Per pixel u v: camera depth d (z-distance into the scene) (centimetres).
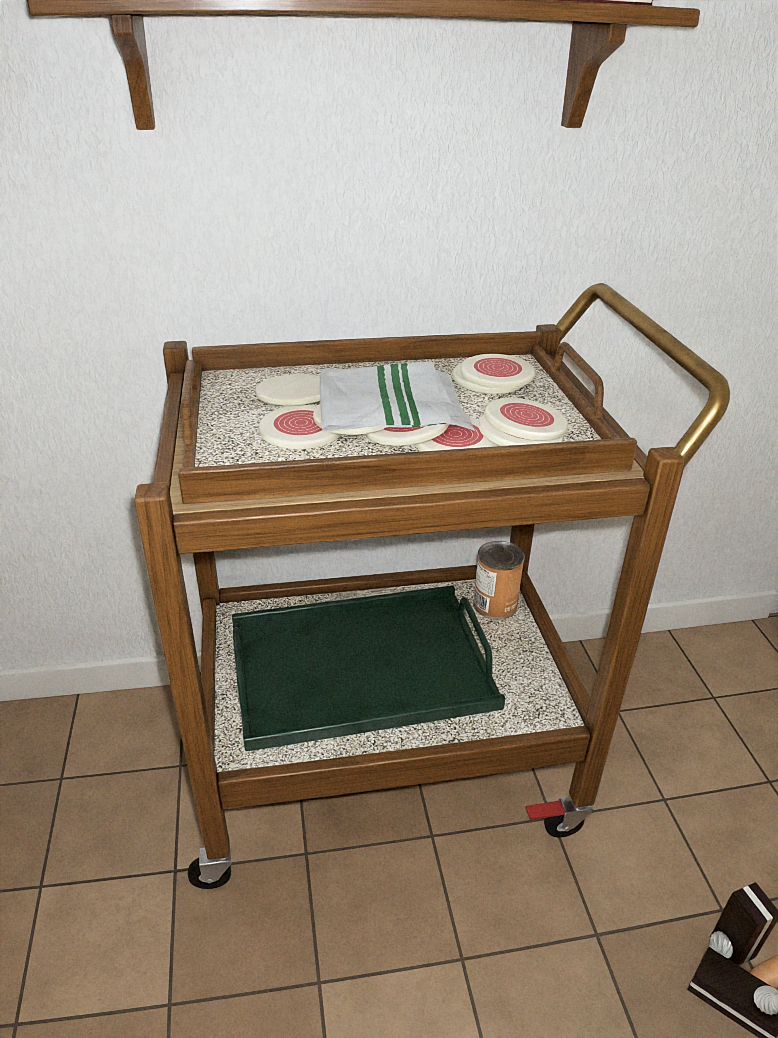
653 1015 100.5
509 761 109.3
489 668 118.2
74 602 136.1
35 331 109.2
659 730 141.8
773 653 159.2
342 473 82.4
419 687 117.8
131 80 90.0
